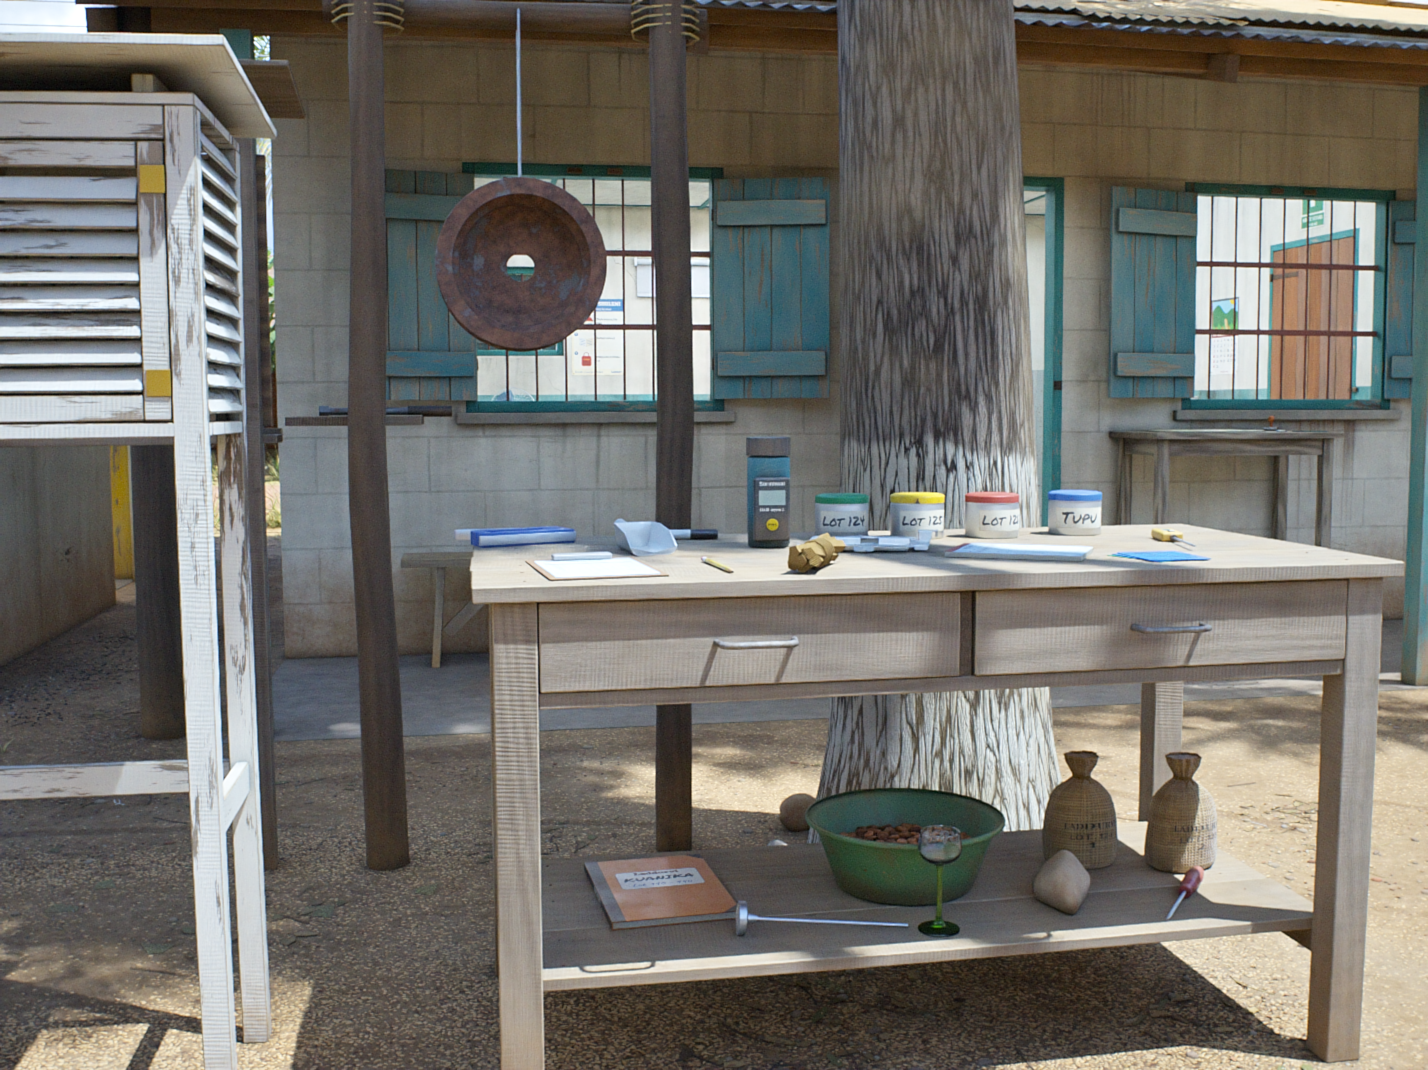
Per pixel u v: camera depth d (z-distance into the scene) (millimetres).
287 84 3012
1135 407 6350
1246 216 8855
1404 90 6450
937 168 2874
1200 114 6283
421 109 5696
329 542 5784
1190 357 6305
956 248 2887
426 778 3914
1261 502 6502
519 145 3124
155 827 3442
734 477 6056
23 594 5933
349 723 4591
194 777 1894
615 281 10990
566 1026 2328
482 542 2358
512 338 3119
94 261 1825
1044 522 6398
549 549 2335
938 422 2912
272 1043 2258
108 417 1834
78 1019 2337
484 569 2047
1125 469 6278
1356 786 2123
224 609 2191
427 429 5813
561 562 2100
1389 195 6487
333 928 2771
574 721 4616
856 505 2472
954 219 2883
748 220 5877
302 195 5645
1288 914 2212
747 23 4375
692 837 3368
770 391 5956
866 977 2526
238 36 4182
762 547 2343
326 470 5757
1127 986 2470
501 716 1884
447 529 5864
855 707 3047
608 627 1899
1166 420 6382
